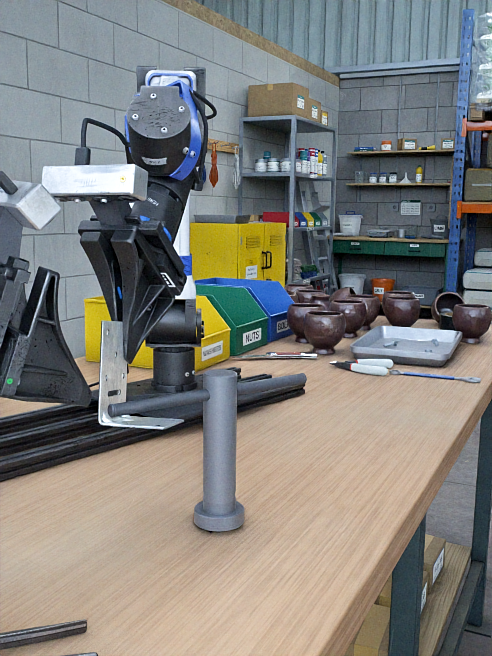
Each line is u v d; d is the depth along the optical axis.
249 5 8.637
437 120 7.581
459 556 1.962
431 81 7.551
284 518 0.707
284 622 0.529
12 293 0.520
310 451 0.904
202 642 0.503
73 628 0.507
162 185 0.682
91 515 0.707
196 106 0.686
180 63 5.007
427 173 7.704
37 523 0.688
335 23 8.225
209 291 1.665
